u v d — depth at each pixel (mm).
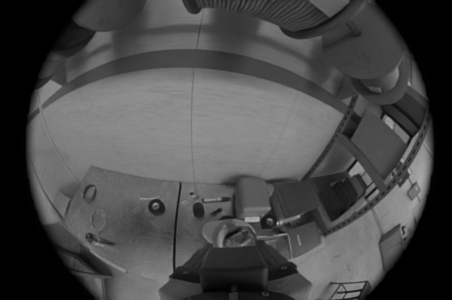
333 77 290
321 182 709
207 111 353
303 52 244
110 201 334
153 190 476
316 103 365
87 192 282
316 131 457
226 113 365
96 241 123
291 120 407
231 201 528
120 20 55
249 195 430
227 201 524
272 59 266
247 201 407
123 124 323
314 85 317
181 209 444
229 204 513
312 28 76
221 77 292
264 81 309
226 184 604
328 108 382
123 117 307
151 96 290
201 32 202
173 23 168
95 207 260
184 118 357
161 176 527
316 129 450
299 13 58
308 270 647
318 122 425
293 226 438
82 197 239
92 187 323
